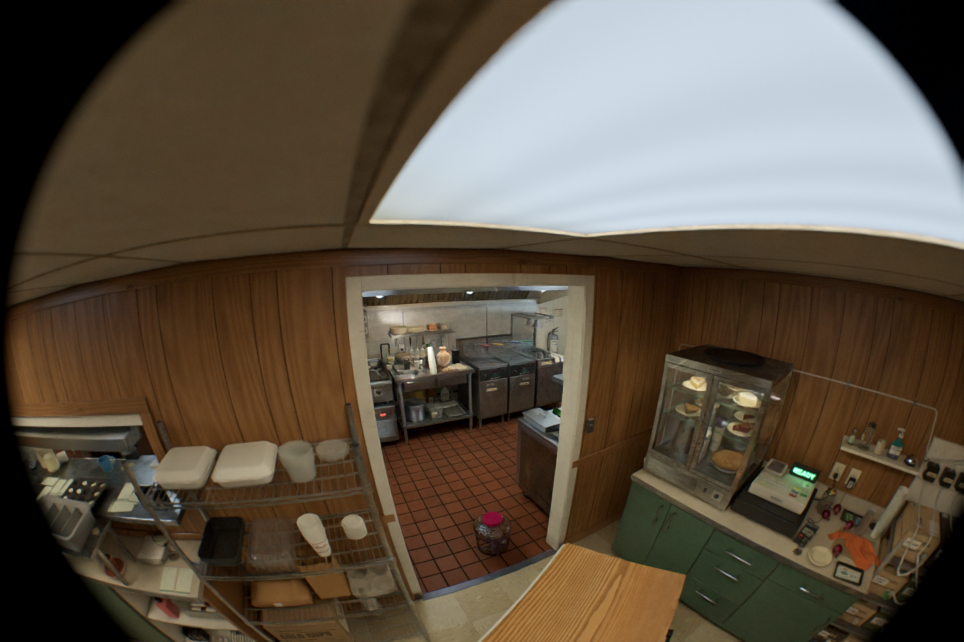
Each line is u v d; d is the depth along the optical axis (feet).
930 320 1.772
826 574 1.844
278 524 3.342
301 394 3.406
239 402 3.016
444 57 0.336
